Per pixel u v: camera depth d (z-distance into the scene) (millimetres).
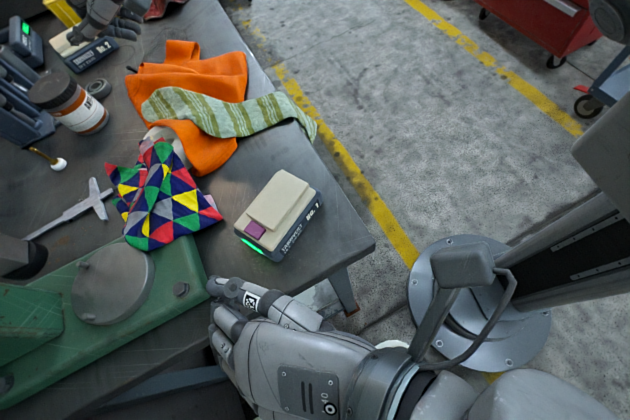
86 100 508
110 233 443
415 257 1265
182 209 408
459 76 1668
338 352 168
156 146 410
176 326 370
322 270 376
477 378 1052
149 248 369
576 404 118
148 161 420
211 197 439
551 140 1418
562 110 1482
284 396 174
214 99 506
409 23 1919
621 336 1048
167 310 347
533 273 836
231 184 452
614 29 313
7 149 555
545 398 116
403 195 1397
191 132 456
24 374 334
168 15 680
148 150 421
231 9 2261
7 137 524
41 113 578
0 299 302
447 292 139
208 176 465
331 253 384
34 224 470
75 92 489
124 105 565
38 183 507
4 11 708
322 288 1066
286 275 379
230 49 596
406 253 1277
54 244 448
